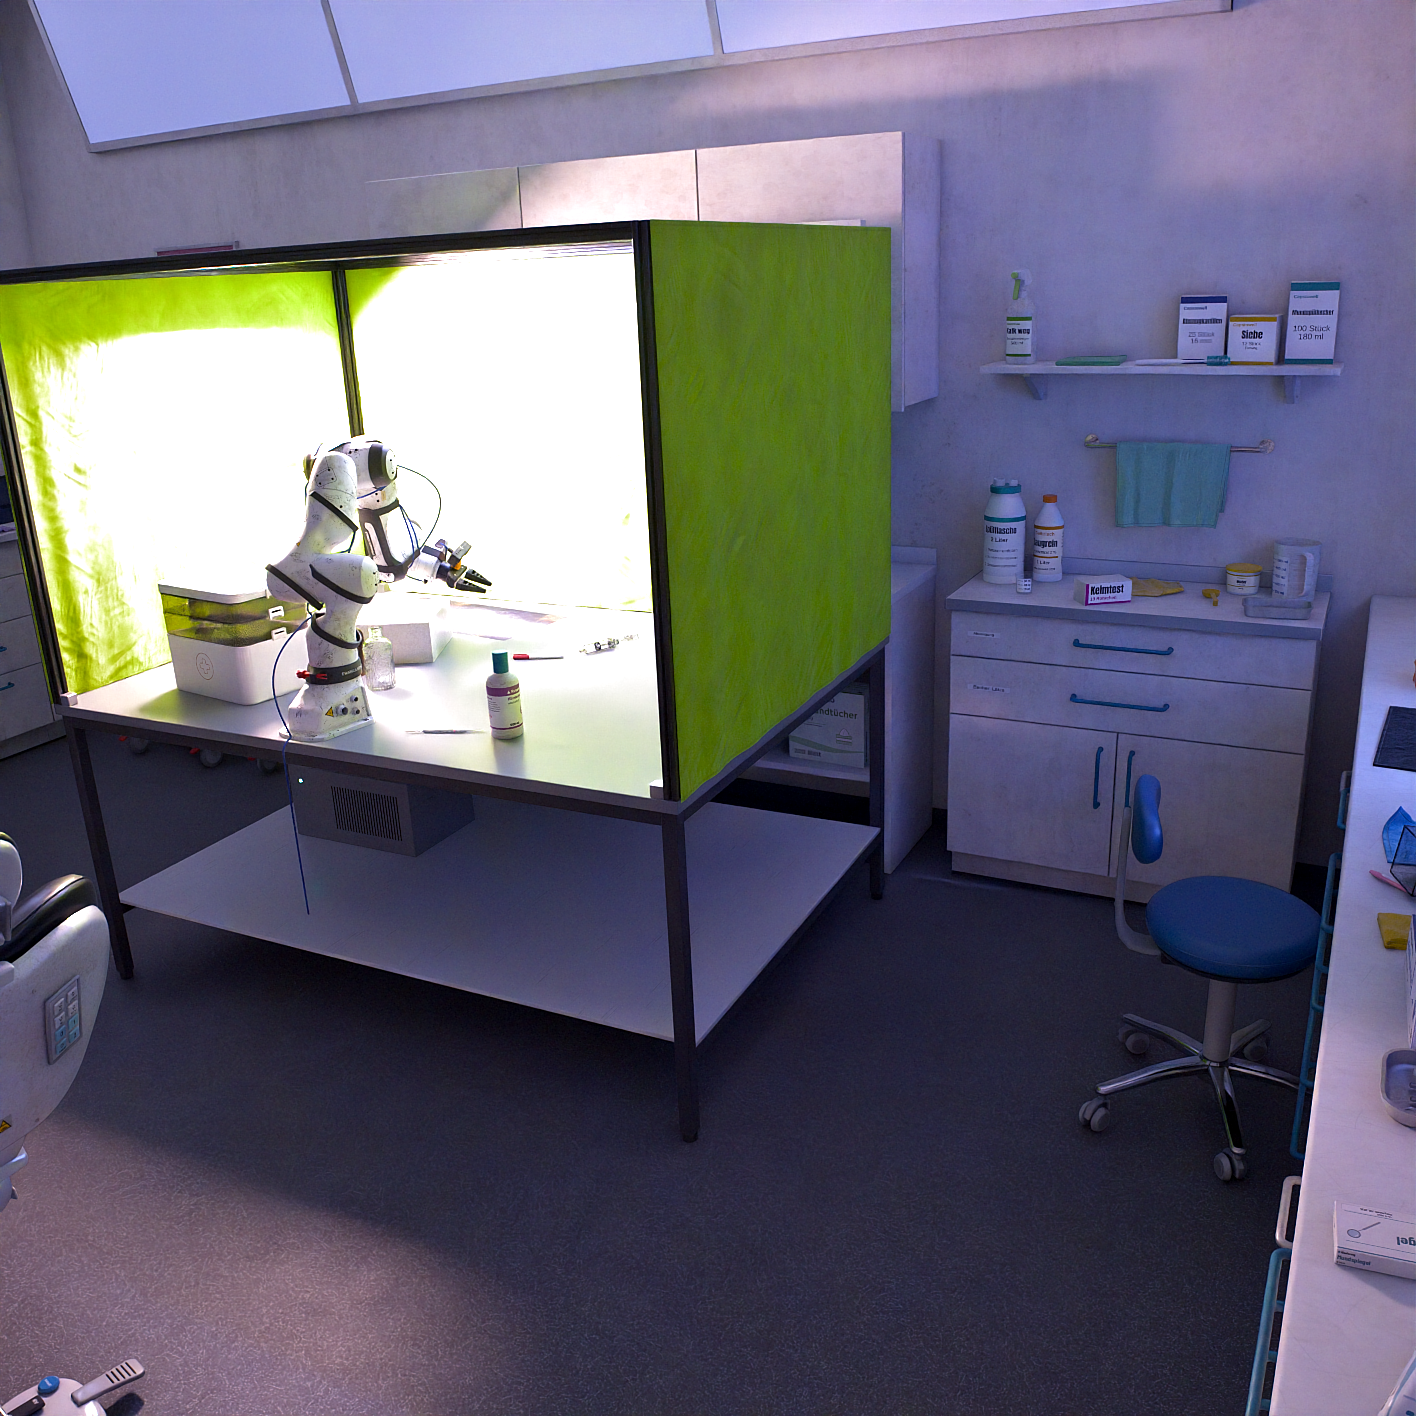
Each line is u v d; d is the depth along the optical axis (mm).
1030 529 3760
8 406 2977
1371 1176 1260
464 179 3912
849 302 2956
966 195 3558
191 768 4978
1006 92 3428
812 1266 2354
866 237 3018
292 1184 2627
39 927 1924
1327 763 3566
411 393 3957
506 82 4102
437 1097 2897
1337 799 3582
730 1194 2551
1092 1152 2619
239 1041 3143
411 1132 2779
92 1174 2674
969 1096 2819
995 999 3186
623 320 3569
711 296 2344
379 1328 2248
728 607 2552
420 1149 2723
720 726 2568
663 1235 2448
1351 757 3531
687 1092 2668
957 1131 2706
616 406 3658
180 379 3456
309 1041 3133
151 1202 2585
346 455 2953
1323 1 3031
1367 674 2750
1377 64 3020
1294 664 3168
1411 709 2519
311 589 2850
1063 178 3428
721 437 2444
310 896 3373
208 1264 2412
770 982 3311
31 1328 2264
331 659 2899
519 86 4037
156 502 3430
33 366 3056
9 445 2989
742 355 2479
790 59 3666
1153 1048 2955
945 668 4014
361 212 4513
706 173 3552
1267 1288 1223
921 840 4084
